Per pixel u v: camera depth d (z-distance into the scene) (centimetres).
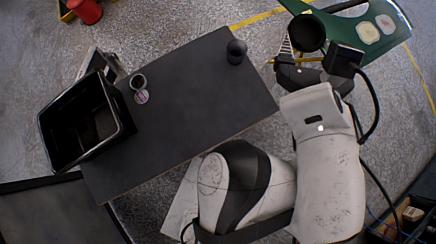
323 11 80.9
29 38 167.1
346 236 15.3
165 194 151.6
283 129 157.2
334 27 79.0
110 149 75.8
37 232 66.6
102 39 164.9
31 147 153.9
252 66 79.4
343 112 19.9
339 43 19.4
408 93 161.7
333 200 16.9
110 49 163.7
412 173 153.0
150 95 78.0
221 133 76.7
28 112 157.6
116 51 163.5
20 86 160.7
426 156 154.7
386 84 162.2
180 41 164.2
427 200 110.4
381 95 160.9
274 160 23.2
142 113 77.3
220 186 19.1
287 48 31.0
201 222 21.1
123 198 150.8
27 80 161.3
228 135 76.6
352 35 78.5
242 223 19.2
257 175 18.8
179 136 76.5
